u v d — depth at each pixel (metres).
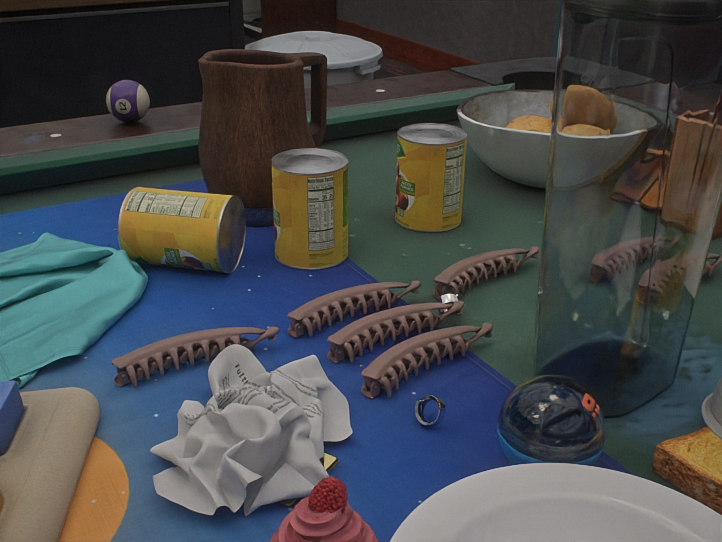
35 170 0.975
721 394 0.559
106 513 0.515
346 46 2.840
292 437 0.532
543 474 0.500
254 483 0.516
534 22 4.105
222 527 0.505
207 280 0.801
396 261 0.846
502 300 0.774
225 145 0.872
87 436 0.567
